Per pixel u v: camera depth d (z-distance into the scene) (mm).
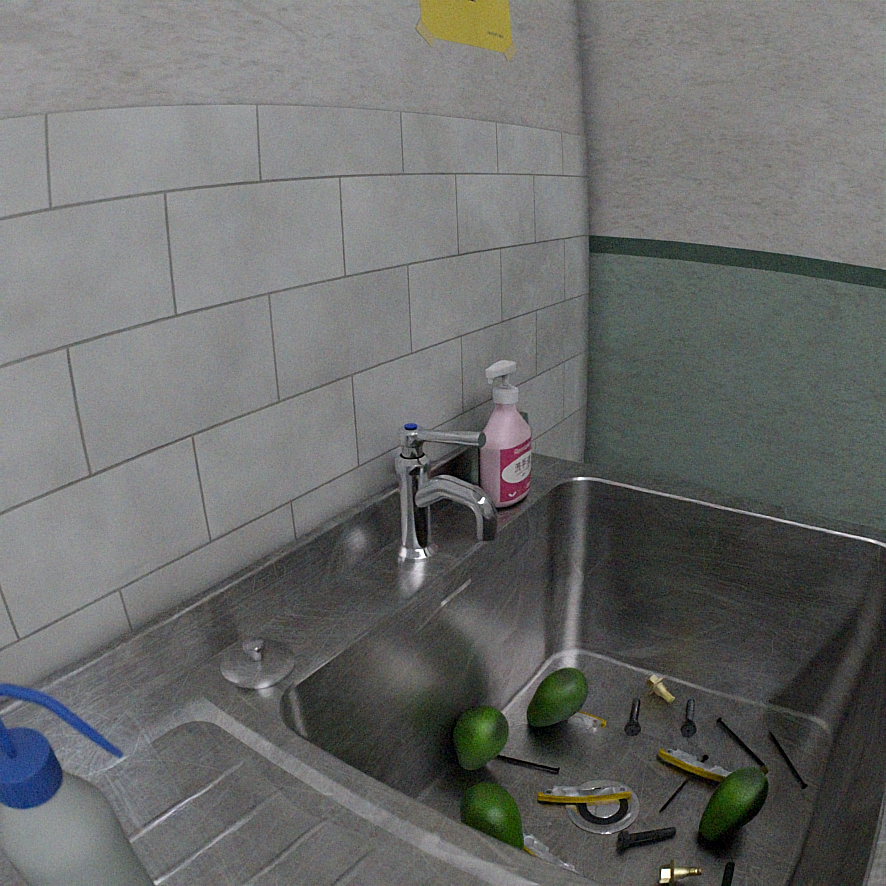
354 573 729
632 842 660
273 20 525
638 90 970
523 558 872
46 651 466
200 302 538
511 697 916
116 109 431
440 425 852
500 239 888
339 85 609
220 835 405
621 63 968
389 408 765
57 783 271
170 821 415
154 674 541
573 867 631
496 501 852
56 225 419
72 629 485
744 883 570
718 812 628
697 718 840
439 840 400
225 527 604
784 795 678
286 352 627
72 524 475
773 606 806
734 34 838
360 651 629
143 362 505
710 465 1108
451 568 736
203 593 587
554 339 1067
